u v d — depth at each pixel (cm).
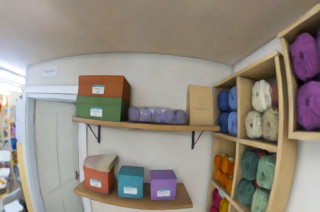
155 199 58.3
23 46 44.1
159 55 83.6
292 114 20.6
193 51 75.4
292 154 24.7
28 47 48.5
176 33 59.4
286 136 24.9
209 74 84.9
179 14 46.2
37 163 80.2
